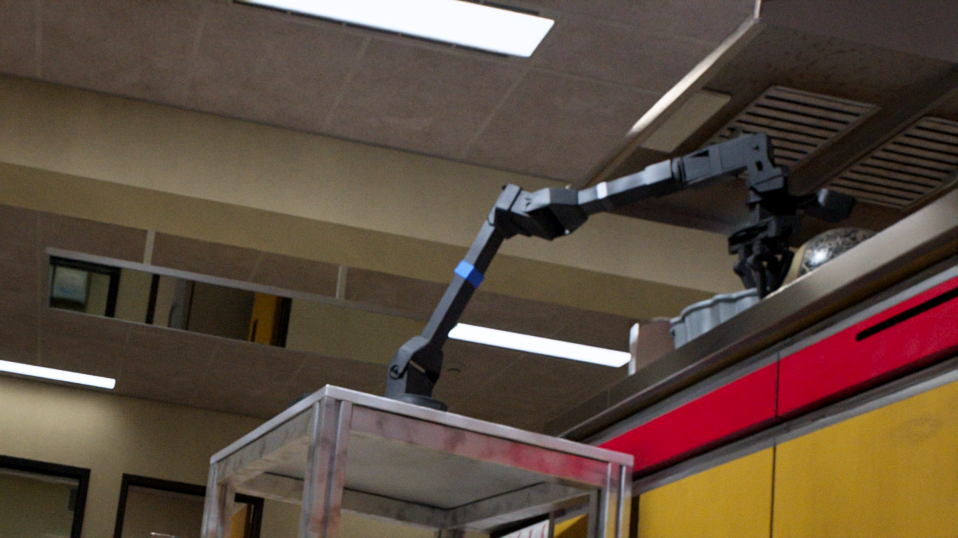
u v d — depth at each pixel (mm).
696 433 1445
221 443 8421
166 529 11787
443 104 4138
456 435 1488
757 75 2257
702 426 1433
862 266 1143
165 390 8116
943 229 1039
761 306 1308
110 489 8265
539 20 3616
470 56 3834
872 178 2561
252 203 4381
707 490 1400
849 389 1174
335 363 7059
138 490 11721
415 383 1729
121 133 4362
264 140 4429
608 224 4550
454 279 1717
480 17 3641
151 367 7639
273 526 8368
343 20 3740
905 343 1096
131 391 8255
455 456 1495
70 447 8279
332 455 1438
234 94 4258
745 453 1332
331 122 4360
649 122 2425
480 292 5713
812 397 1224
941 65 2153
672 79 3810
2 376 8303
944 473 1022
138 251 5793
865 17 2083
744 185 2662
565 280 4635
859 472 1133
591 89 3926
